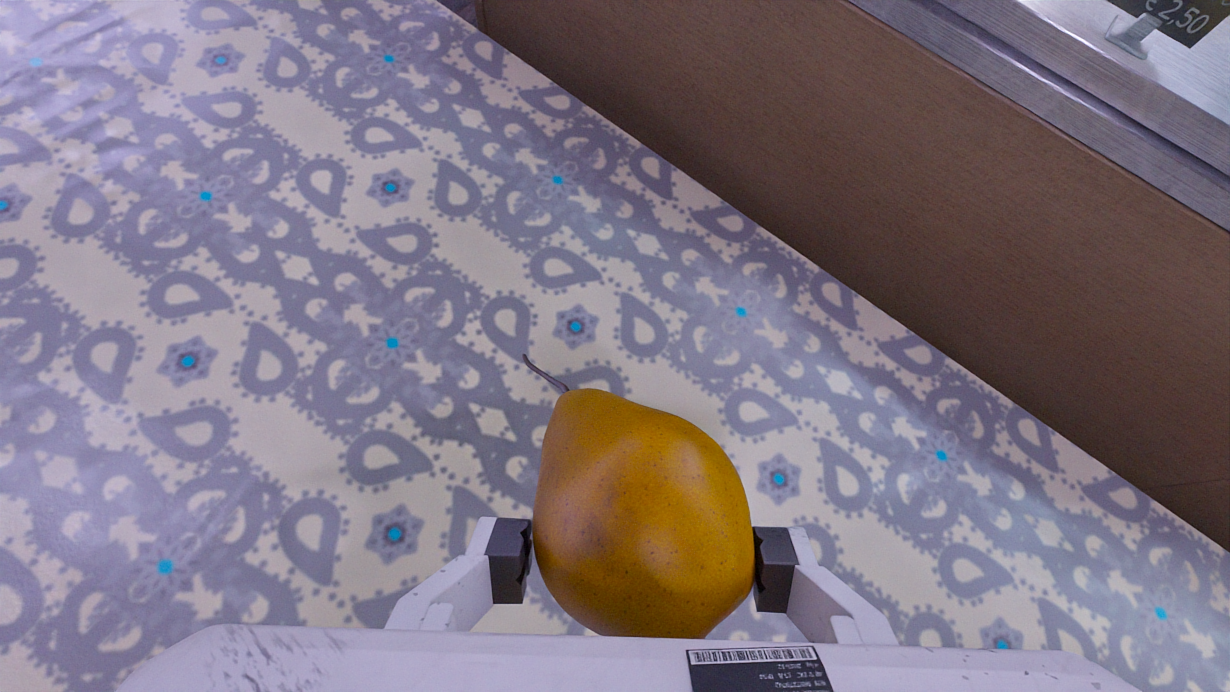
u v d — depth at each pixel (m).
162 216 0.393
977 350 0.510
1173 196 0.323
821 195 0.477
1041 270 0.410
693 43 0.435
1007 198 0.383
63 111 0.411
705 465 0.153
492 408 0.378
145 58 0.434
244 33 0.453
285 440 0.355
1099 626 0.380
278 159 0.419
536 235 0.425
